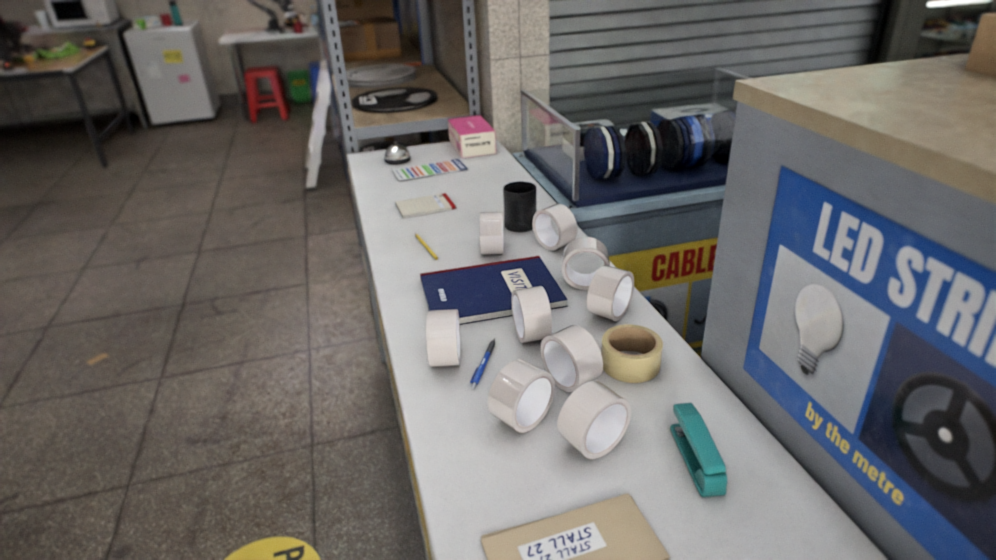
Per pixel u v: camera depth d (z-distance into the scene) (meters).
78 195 4.504
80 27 5.589
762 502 0.798
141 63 5.684
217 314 3.036
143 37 5.594
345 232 3.778
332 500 2.029
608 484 0.834
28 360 2.772
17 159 5.297
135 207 4.262
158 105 5.880
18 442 2.324
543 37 2.060
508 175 1.836
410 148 2.090
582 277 1.288
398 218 1.604
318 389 2.515
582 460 0.872
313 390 2.511
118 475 2.161
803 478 0.829
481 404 0.980
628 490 0.824
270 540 1.906
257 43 6.411
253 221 3.976
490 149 1.993
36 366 2.730
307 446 2.243
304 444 2.253
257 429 2.330
